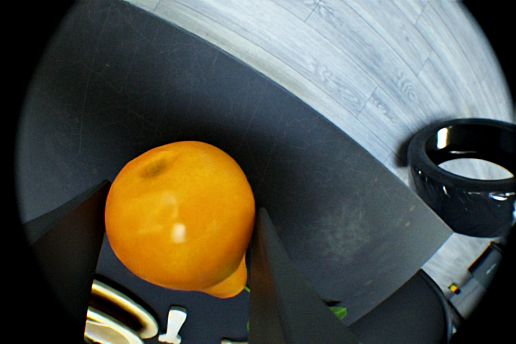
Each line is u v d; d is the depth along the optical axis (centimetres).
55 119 9.2
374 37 73.4
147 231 5.7
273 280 5.2
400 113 88.2
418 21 70.2
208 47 9.1
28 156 9.7
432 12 68.1
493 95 87.6
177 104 10.1
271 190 12.5
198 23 66.6
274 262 5.8
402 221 15.0
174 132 10.6
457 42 74.1
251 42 71.9
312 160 12.0
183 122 10.5
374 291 19.2
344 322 21.8
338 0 66.6
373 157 12.3
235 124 10.8
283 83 79.3
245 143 11.3
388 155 96.5
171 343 21.4
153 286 15.6
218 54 9.3
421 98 85.8
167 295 16.2
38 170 10.3
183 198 6.1
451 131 88.8
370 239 15.3
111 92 9.3
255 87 10.1
